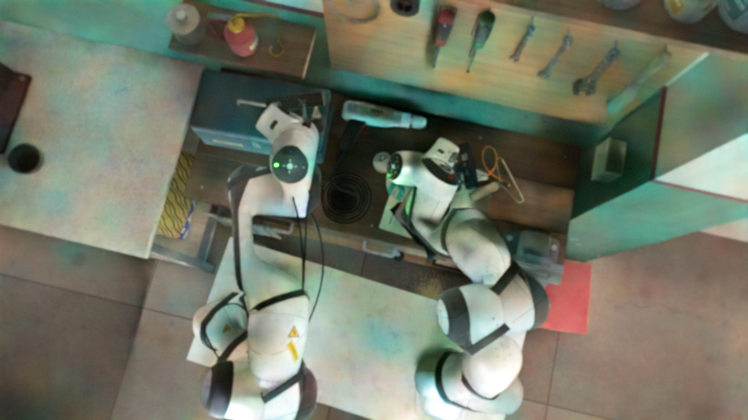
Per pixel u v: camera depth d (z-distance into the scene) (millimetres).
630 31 898
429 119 1794
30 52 1848
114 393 2463
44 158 1781
